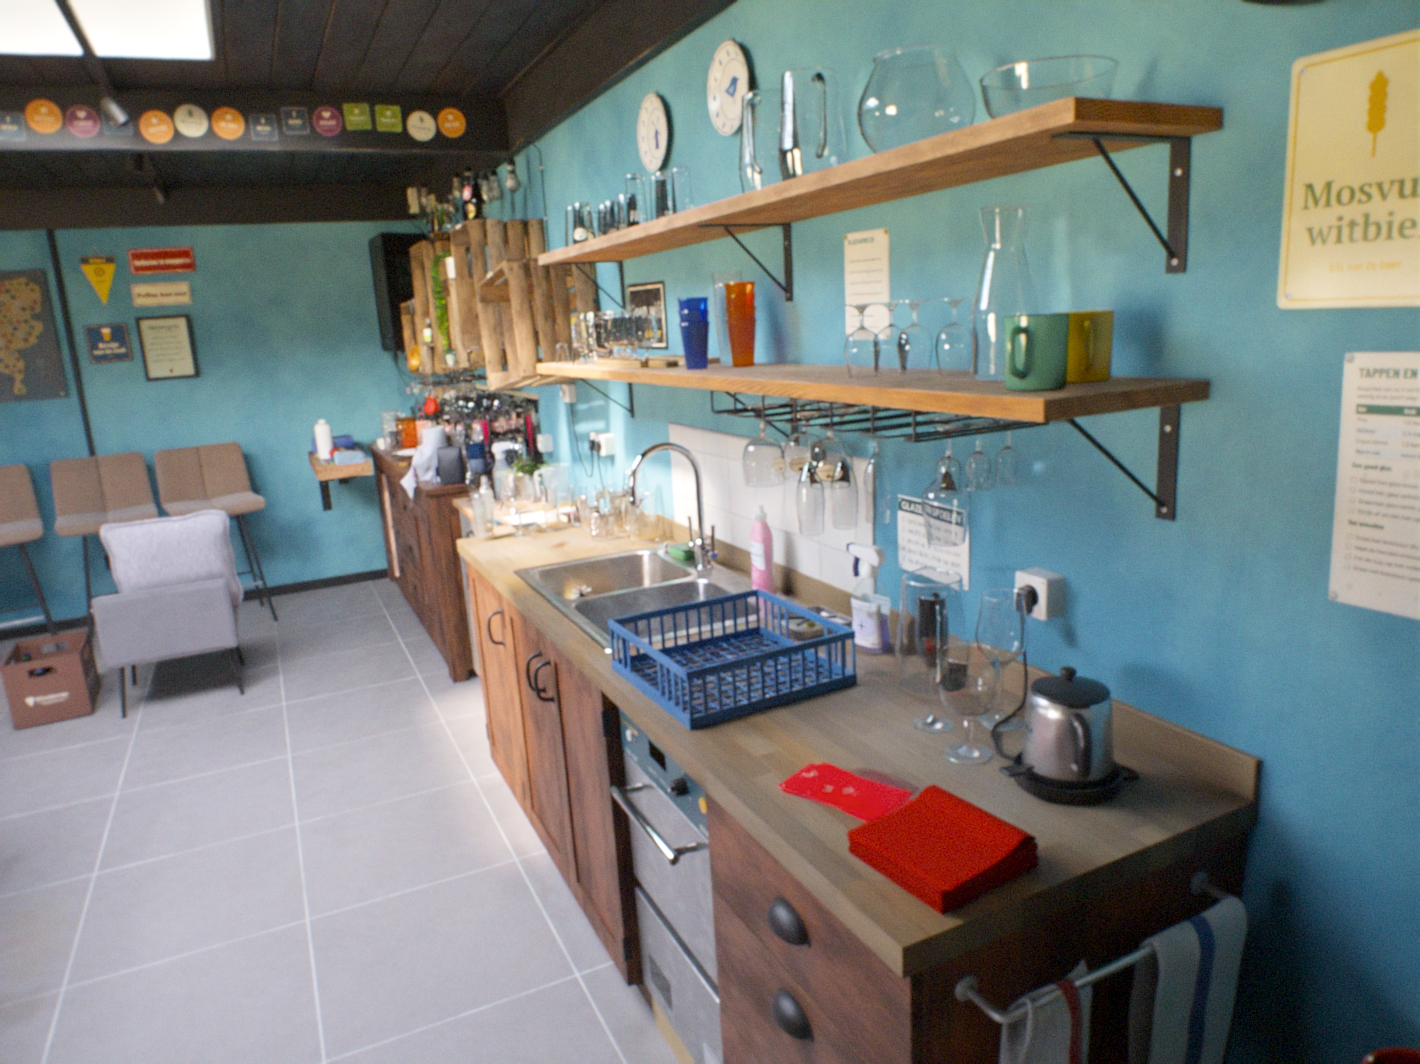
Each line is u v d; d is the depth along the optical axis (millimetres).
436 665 4598
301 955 2472
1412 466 1030
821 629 1999
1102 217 1357
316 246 5782
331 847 2998
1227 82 1155
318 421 5965
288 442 5910
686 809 1700
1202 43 1177
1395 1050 713
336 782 3439
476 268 3659
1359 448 1079
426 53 3132
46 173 4661
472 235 3631
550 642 2298
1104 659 1479
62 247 5218
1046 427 1517
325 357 5916
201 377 5635
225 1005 2294
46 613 4981
